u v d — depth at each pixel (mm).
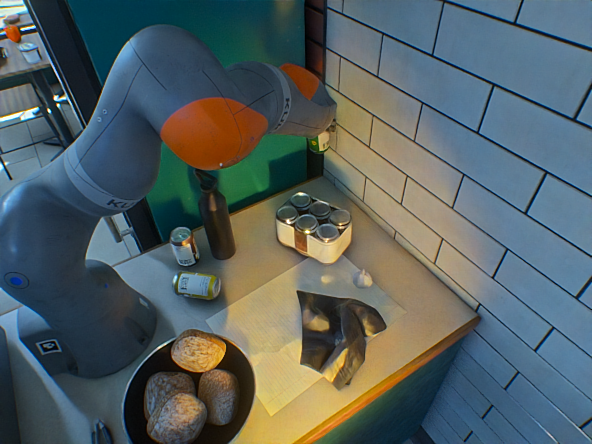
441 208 1004
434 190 1000
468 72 791
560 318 839
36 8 800
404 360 962
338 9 1034
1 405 841
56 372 964
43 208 728
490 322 1024
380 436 1287
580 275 762
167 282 1146
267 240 1243
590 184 679
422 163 998
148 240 1284
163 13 922
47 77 3983
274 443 848
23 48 2580
